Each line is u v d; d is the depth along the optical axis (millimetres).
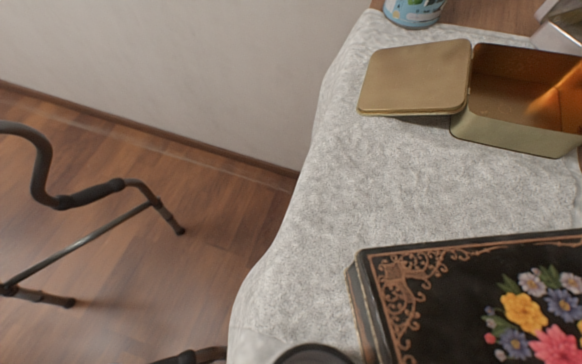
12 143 1536
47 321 1186
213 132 1392
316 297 293
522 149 368
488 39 464
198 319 1188
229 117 1253
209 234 1341
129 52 1130
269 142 1309
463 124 363
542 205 343
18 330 1174
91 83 1389
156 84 1234
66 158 1505
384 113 380
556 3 416
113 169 1482
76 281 1249
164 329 1172
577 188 345
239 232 1347
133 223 1360
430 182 354
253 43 908
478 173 358
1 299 1221
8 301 1218
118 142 1553
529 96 411
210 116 1293
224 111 1231
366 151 372
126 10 974
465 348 211
